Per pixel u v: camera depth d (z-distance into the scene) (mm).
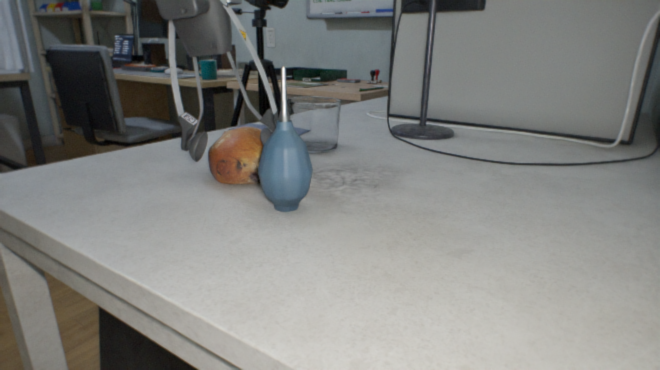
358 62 2323
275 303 288
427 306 288
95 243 369
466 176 572
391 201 477
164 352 598
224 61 2600
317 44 2441
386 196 493
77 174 555
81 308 1533
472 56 881
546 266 342
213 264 337
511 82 853
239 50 2793
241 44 2769
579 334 262
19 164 2491
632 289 312
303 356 240
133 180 535
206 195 487
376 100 1311
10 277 525
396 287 310
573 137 815
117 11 3427
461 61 896
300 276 322
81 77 2093
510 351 247
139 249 360
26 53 2117
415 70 959
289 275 323
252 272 327
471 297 299
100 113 2132
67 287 1660
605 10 737
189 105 3233
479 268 338
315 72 2308
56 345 590
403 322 271
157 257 347
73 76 2117
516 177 571
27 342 557
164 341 335
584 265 345
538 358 242
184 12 409
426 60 792
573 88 795
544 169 610
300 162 419
